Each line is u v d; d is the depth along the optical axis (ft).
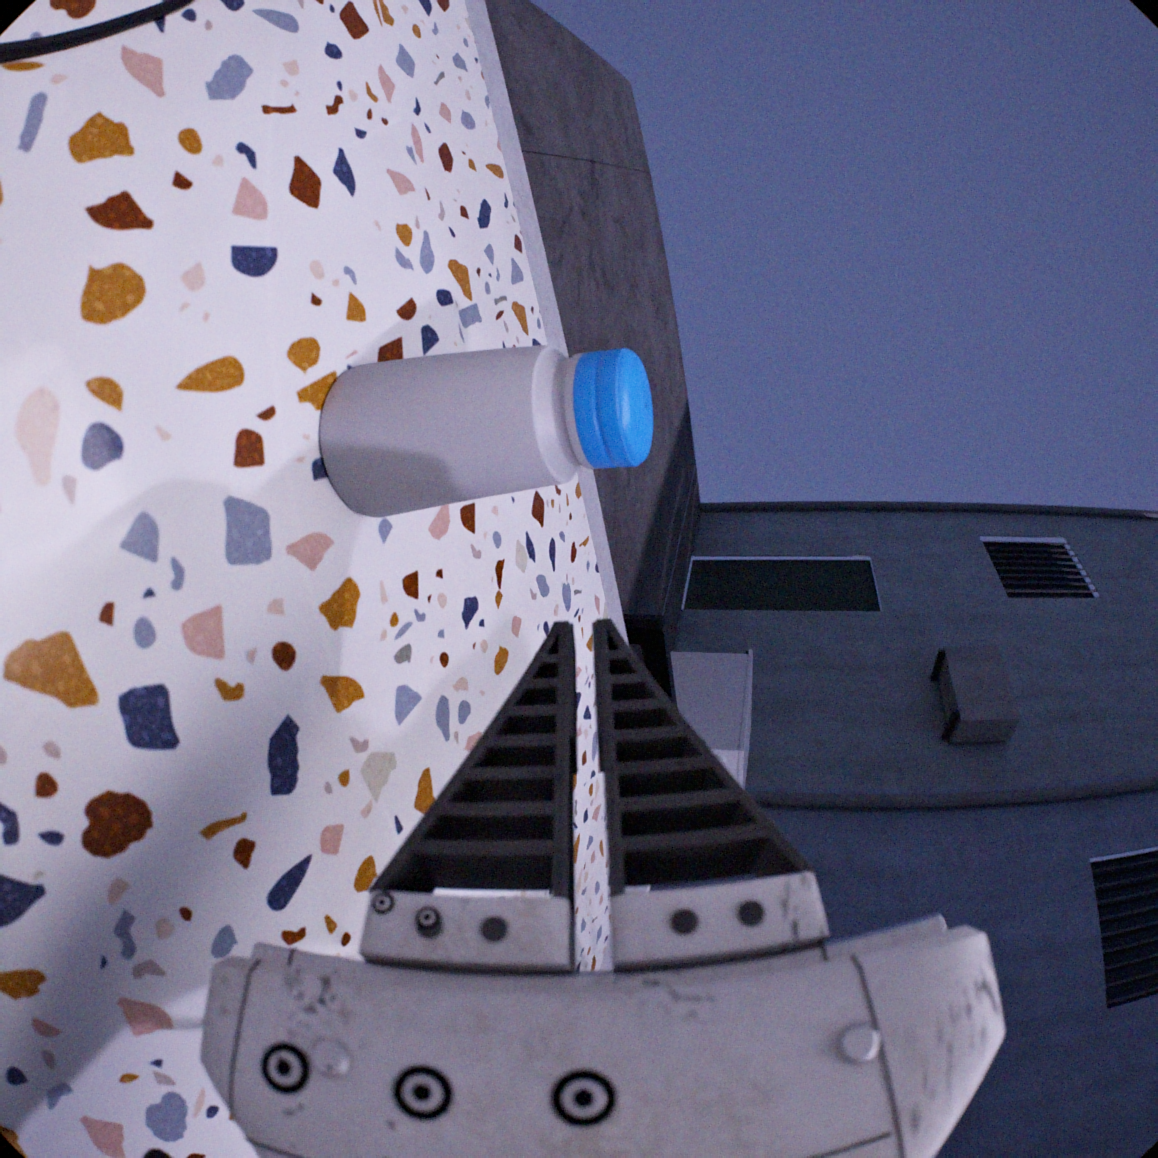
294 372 0.535
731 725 6.516
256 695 0.500
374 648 0.687
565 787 0.328
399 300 0.700
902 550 18.564
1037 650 13.408
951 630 15.074
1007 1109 4.925
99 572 0.336
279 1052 0.167
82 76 0.188
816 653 15.845
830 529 20.499
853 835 11.144
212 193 0.380
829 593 18.013
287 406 0.531
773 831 0.287
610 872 0.277
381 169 0.616
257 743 0.496
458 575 0.884
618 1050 0.178
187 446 0.415
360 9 0.475
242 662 0.485
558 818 0.309
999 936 7.990
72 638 0.310
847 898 9.999
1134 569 14.329
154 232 0.332
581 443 0.532
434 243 0.764
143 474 0.373
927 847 10.281
